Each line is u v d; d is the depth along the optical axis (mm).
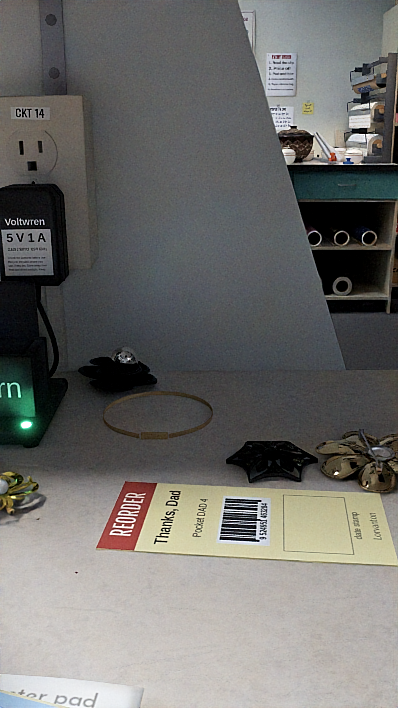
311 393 468
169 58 469
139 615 253
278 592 266
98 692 216
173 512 322
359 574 276
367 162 3959
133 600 262
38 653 234
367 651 234
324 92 4514
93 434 407
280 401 455
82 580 274
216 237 509
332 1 4335
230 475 358
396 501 330
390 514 319
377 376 499
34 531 308
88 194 467
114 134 486
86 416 433
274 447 389
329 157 4154
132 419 428
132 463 371
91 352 538
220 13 460
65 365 530
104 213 503
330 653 234
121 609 257
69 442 397
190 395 461
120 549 293
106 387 455
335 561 283
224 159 491
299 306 525
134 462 372
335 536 301
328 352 537
